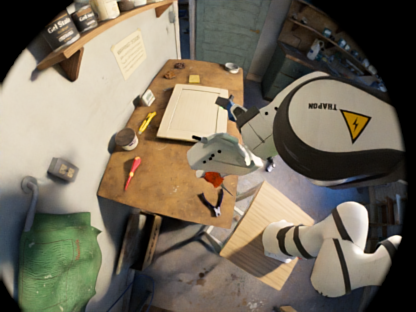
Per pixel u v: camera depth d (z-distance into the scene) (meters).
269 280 0.462
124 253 0.838
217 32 1.317
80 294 0.341
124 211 0.927
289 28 0.946
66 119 0.334
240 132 0.237
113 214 0.783
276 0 0.665
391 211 0.803
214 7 0.954
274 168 1.547
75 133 0.394
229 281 1.187
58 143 0.329
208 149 0.209
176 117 0.676
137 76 0.656
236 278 1.195
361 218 0.170
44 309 0.169
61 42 0.141
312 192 1.458
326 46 0.893
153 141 0.669
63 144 0.352
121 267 0.808
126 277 1.056
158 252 1.276
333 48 0.847
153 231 1.116
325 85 0.058
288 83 1.385
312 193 1.454
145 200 0.584
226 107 0.278
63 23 0.108
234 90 0.795
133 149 0.657
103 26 0.191
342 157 0.058
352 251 0.151
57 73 0.227
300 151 0.083
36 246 0.216
